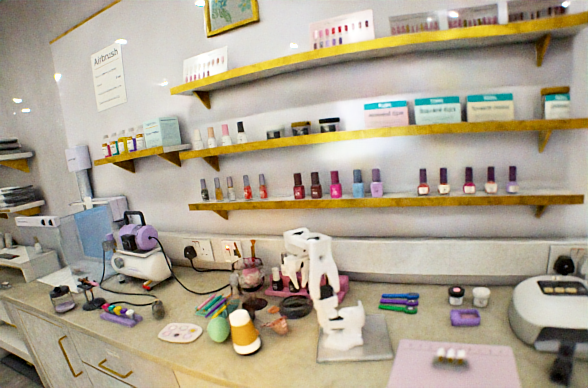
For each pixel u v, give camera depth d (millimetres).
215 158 1108
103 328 865
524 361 553
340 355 668
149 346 771
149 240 1112
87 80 1301
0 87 1688
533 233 789
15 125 1729
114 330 853
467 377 548
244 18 930
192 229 1263
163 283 1175
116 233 1154
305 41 890
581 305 540
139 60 1146
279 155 1026
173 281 1187
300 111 959
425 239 893
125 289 1143
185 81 997
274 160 1038
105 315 920
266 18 911
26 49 1476
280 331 772
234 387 635
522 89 706
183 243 1224
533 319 580
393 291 938
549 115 637
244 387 621
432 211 890
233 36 969
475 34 629
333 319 711
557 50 647
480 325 700
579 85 649
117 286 1176
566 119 602
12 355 2049
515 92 715
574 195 635
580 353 516
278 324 767
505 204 709
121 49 1170
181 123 1144
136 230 1089
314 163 988
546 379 497
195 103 1096
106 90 1261
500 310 741
